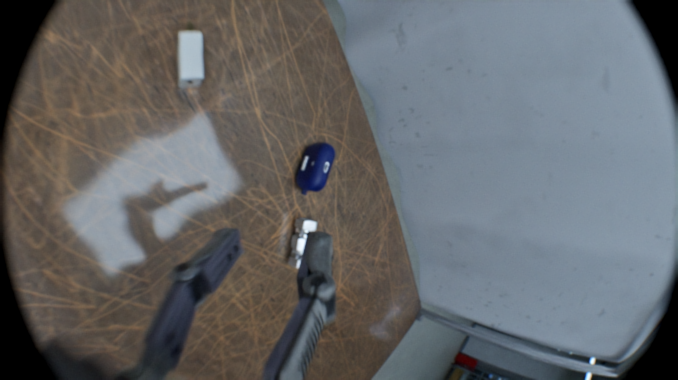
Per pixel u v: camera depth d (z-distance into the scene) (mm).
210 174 225
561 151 206
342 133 346
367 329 452
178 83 184
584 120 165
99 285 143
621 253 175
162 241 193
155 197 187
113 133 150
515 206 300
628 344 168
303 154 304
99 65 126
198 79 182
